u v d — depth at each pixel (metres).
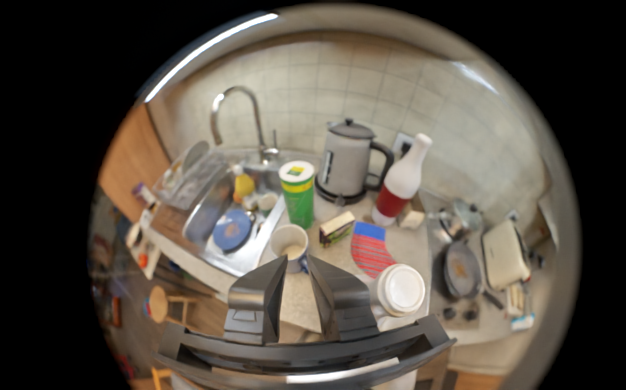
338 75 0.255
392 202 0.354
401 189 0.309
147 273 0.395
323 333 0.099
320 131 0.468
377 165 0.550
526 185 0.246
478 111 0.183
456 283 0.376
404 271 0.090
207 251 0.353
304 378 0.378
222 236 0.532
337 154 0.335
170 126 0.338
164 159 0.541
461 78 0.118
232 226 0.556
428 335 0.062
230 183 0.557
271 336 0.072
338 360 0.056
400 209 0.374
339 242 0.413
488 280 0.400
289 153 0.576
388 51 0.139
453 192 0.518
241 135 0.501
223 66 0.150
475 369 0.607
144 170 0.378
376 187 0.415
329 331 0.083
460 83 0.137
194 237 0.428
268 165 0.527
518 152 0.181
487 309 0.361
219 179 0.483
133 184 0.314
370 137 0.296
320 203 0.464
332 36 0.114
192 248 0.348
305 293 0.347
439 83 0.178
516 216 0.393
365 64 0.203
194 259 0.338
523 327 0.242
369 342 0.059
